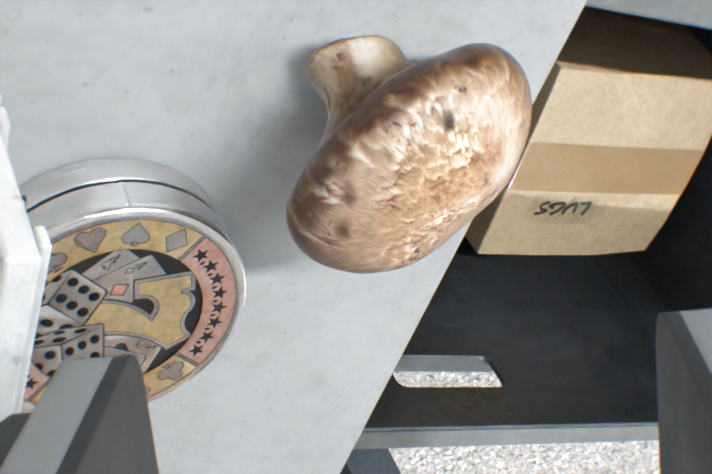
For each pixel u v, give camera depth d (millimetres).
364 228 222
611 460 1792
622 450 1786
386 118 216
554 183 1133
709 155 1239
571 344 1196
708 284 1231
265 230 263
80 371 127
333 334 290
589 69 1069
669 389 125
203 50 230
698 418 112
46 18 215
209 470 304
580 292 1272
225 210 256
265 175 254
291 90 243
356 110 220
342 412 309
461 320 1160
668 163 1171
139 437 131
